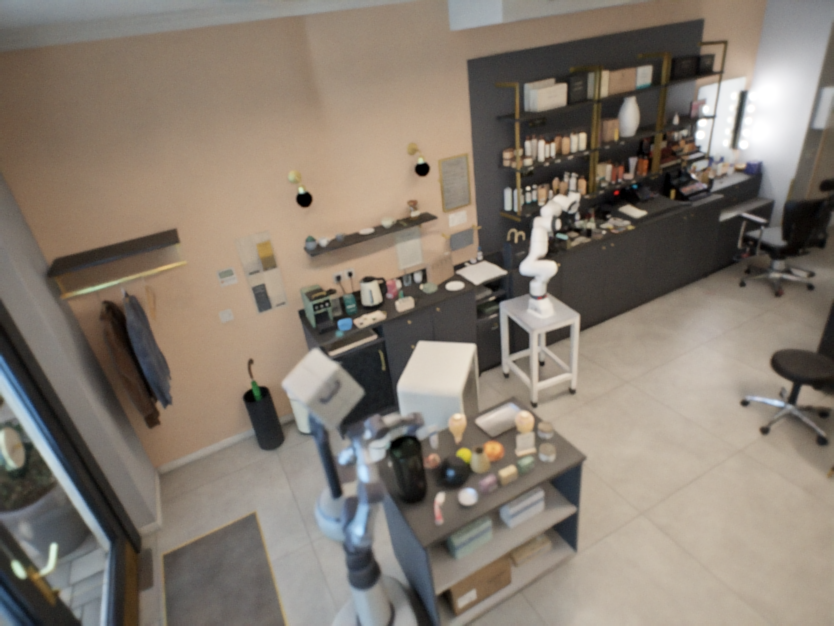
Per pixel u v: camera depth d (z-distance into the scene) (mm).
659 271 4765
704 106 4507
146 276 3157
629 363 4129
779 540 2635
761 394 3603
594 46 3996
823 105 4623
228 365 3642
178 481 3642
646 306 4878
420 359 3059
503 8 2918
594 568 2640
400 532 2391
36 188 2731
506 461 2345
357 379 3628
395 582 2455
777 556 2563
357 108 3352
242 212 3273
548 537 2728
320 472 3525
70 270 2692
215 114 2985
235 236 3312
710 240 4948
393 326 3590
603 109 4284
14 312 2434
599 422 3579
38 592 1844
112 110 2751
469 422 2615
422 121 3598
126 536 3003
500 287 4096
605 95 3995
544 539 2657
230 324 3529
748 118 5076
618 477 3134
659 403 3666
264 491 3441
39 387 2476
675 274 4900
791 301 4607
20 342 2432
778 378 3725
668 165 4546
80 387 2707
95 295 3067
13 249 2420
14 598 1692
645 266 4638
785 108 4851
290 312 3704
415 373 2937
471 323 3922
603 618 2416
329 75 3192
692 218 4682
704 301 4813
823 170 5318
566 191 4233
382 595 2178
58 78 2596
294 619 2622
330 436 3844
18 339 2421
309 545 3008
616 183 4377
